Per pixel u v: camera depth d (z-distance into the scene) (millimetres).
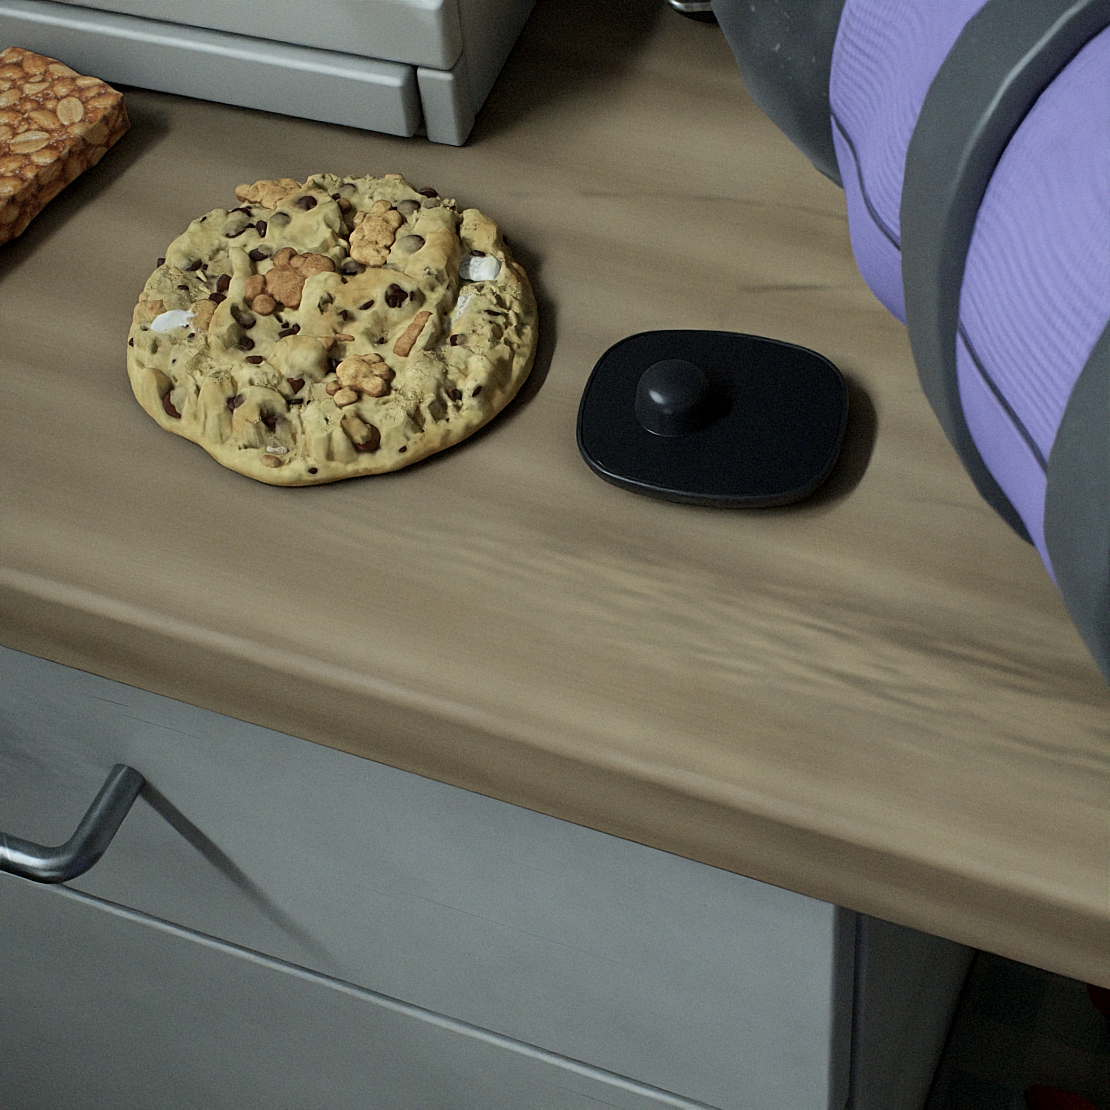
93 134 641
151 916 757
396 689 539
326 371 579
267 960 745
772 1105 680
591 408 574
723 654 537
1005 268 213
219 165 647
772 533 557
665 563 554
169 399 583
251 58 637
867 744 520
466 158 641
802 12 297
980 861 501
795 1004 625
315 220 603
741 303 602
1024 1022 933
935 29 238
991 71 218
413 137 648
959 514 556
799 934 594
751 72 315
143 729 647
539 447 578
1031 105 217
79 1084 910
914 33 246
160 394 583
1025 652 532
